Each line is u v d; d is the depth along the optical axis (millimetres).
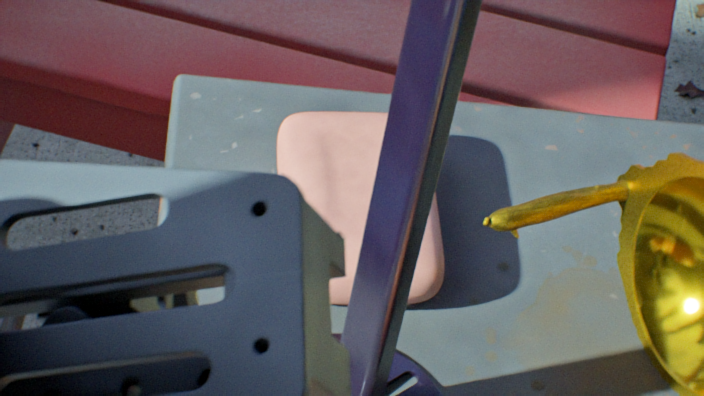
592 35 1050
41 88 1010
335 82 990
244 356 297
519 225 697
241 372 296
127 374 319
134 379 319
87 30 991
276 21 1014
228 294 302
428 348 710
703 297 715
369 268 600
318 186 721
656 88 1019
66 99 1013
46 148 1509
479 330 719
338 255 320
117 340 305
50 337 309
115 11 1003
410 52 524
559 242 754
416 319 718
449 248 744
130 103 976
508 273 739
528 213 697
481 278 736
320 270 309
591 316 731
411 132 541
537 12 1047
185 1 1015
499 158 779
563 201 704
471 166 774
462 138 784
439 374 703
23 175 322
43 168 322
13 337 311
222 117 774
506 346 716
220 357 298
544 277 741
